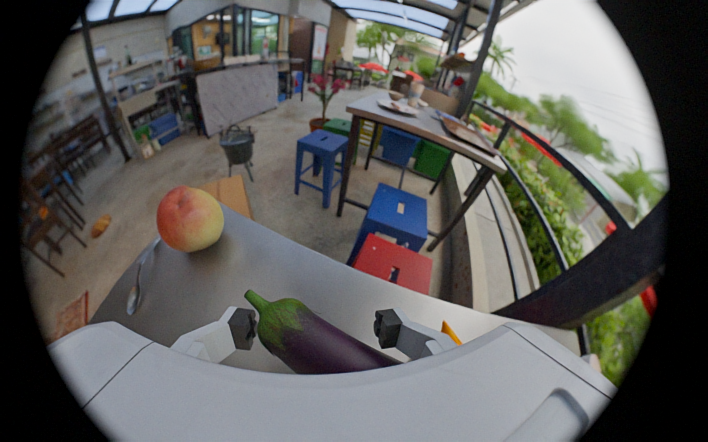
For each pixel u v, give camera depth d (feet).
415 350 0.223
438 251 3.796
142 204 3.279
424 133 2.160
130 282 0.385
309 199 4.383
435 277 3.312
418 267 1.792
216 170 4.718
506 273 3.512
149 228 2.884
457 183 4.766
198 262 0.549
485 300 2.266
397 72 14.021
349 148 2.883
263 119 8.001
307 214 4.038
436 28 11.812
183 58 6.502
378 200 2.457
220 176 4.546
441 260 3.627
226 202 2.634
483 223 4.793
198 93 4.658
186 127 6.041
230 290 0.513
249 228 0.705
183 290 0.459
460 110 5.066
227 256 0.597
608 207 0.514
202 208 0.492
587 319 0.386
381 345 0.256
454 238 3.882
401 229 2.144
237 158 3.931
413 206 2.483
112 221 2.586
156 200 3.495
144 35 5.411
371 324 0.515
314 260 0.655
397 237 2.245
